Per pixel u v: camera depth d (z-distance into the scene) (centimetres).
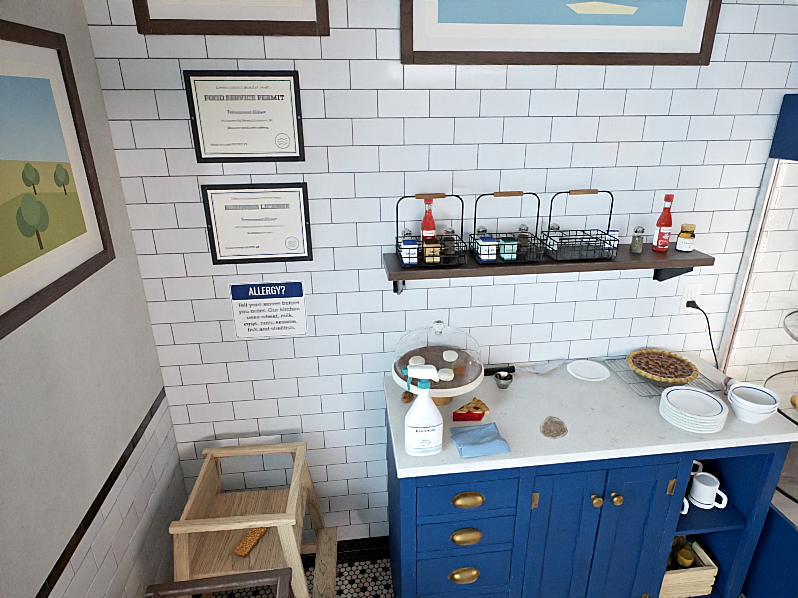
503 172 160.8
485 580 159.8
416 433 137.7
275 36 138.7
